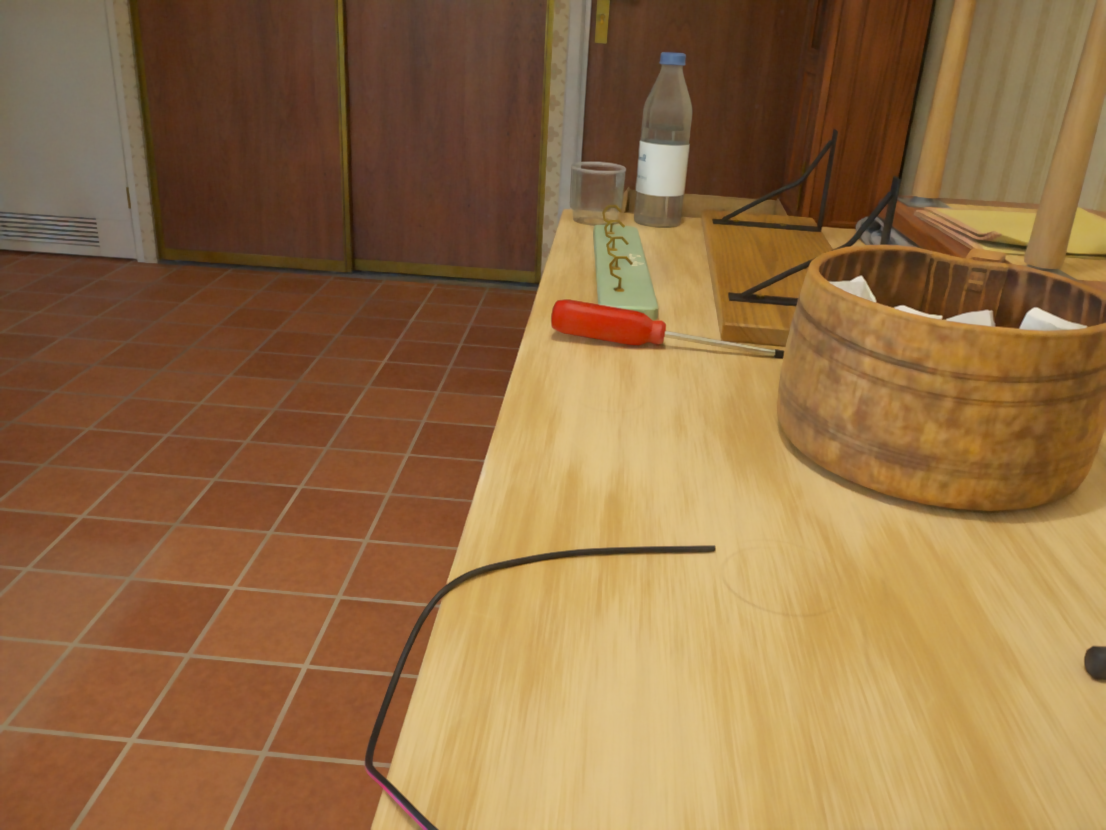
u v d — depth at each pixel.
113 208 3.611
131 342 2.897
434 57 3.363
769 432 0.678
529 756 0.379
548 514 0.555
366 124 3.474
